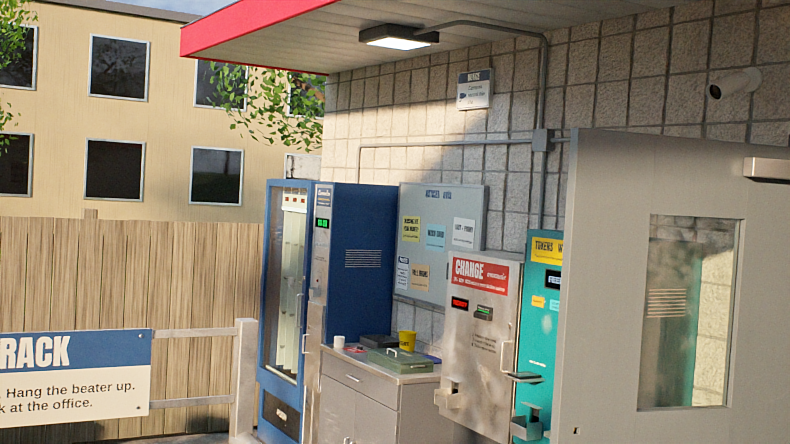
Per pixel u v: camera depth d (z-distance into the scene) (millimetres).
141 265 5636
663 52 3397
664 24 3404
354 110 5722
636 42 3529
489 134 4390
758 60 3017
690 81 3274
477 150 4484
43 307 5347
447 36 4308
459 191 4561
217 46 5094
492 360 3762
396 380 4169
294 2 3919
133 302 5626
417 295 4899
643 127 3476
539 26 3913
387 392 4268
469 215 4474
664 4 3334
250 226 6000
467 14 3752
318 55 5208
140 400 1524
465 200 4510
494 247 4331
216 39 4897
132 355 1511
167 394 5780
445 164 4750
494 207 4337
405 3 3594
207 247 5854
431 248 4782
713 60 3186
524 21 3820
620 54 3598
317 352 5018
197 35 5222
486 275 3819
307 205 5179
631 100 3540
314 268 5135
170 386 5787
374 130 5478
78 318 5456
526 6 3514
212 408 5949
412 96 5074
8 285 5235
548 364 3377
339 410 4724
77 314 5451
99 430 5569
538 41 4075
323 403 4903
